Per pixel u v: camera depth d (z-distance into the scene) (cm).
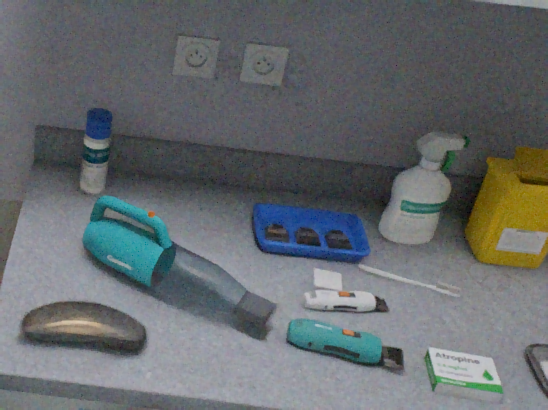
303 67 158.2
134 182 169.5
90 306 133.5
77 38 159.2
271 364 130.0
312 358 131.9
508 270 155.3
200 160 169.2
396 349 132.4
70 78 163.9
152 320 136.1
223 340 133.6
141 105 165.8
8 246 188.3
